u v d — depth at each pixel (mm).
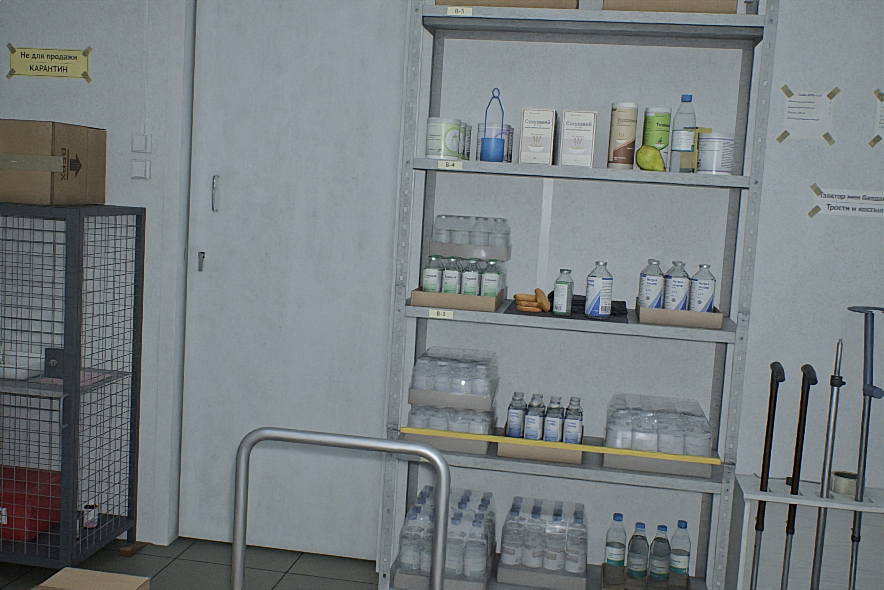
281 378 3367
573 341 3126
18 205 2914
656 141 2802
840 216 2957
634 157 3043
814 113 2940
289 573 3243
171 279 3324
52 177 2959
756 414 3052
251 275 3351
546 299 2861
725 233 3018
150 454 3409
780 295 3007
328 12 3224
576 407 2922
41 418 3466
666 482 2715
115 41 3292
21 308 3420
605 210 3072
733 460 2659
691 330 2666
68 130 3021
